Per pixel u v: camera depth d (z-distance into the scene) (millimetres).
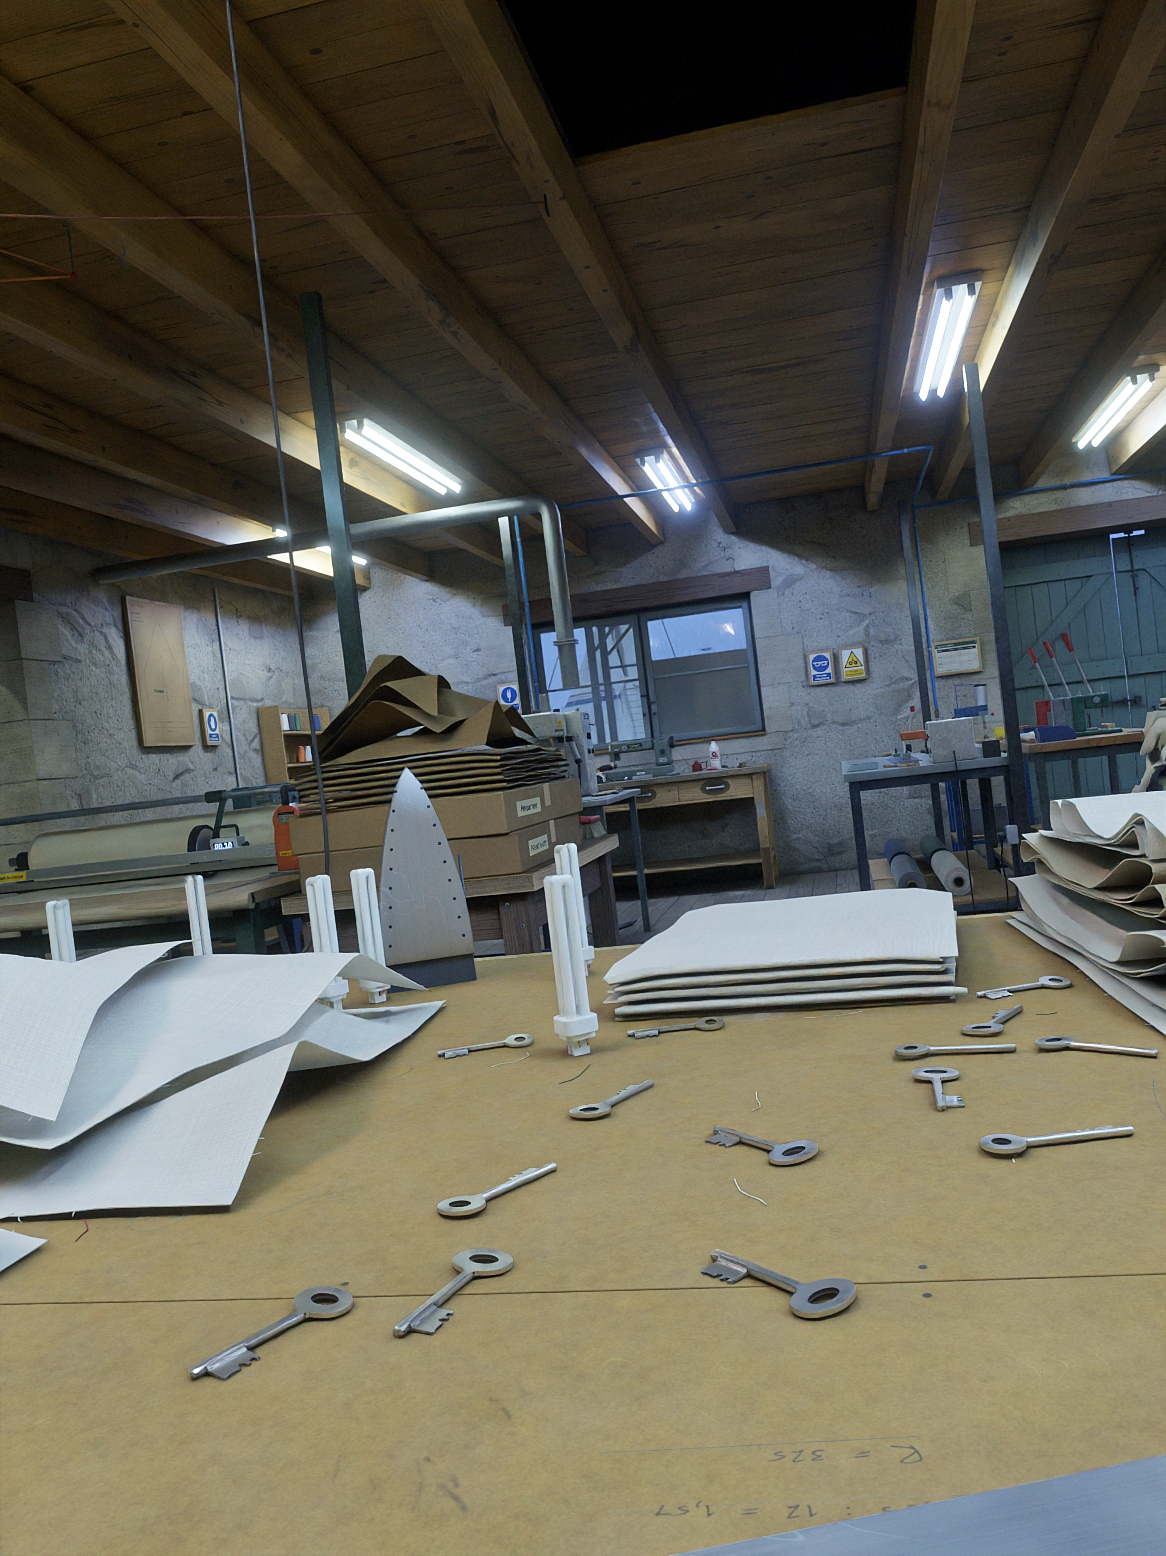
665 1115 879
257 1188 823
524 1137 867
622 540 9467
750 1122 839
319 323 3846
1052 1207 636
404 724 2986
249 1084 896
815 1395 484
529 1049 1133
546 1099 958
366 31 2870
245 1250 712
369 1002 1475
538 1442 474
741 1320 554
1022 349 6082
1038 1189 662
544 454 7061
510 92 2858
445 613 9781
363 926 1458
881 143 3738
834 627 9170
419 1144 879
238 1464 483
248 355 4906
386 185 3633
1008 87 3482
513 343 5092
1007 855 7297
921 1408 465
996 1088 849
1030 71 3406
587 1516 423
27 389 4910
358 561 9675
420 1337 575
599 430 6678
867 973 1158
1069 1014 1025
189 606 8330
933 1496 411
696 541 9351
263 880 3241
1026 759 5944
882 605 9092
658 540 9263
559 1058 1085
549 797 3116
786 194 4019
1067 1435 436
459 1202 741
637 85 9428
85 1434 520
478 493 7845
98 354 4225
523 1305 596
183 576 8296
